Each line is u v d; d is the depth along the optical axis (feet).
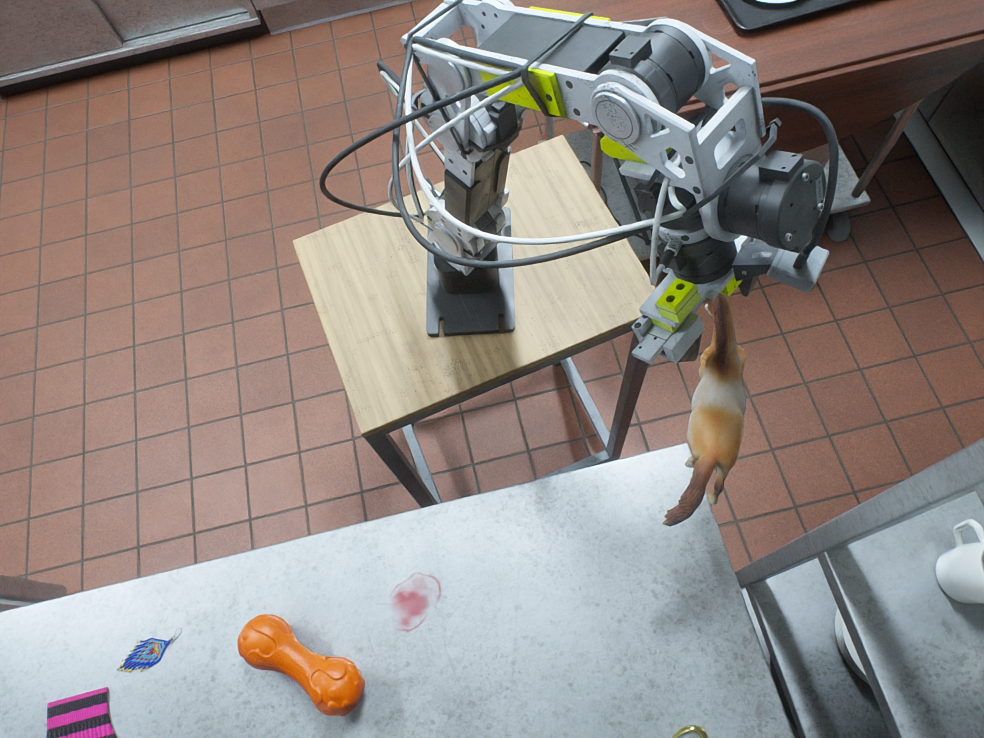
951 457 1.802
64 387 6.697
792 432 5.898
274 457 6.228
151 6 7.629
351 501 6.003
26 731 2.846
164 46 7.961
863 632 2.598
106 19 7.595
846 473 5.730
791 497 5.694
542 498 3.033
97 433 6.474
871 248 6.514
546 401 6.204
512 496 3.048
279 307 6.835
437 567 2.958
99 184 7.662
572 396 6.206
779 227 1.562
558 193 3.572
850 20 4.371
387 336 3.335
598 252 3.413
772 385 6.077
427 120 2.315
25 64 7.806
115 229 7.397
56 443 6.470
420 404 3.182
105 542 6.054
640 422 6.055
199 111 7.958
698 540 2.906
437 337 3.309
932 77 4.480
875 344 6.140
